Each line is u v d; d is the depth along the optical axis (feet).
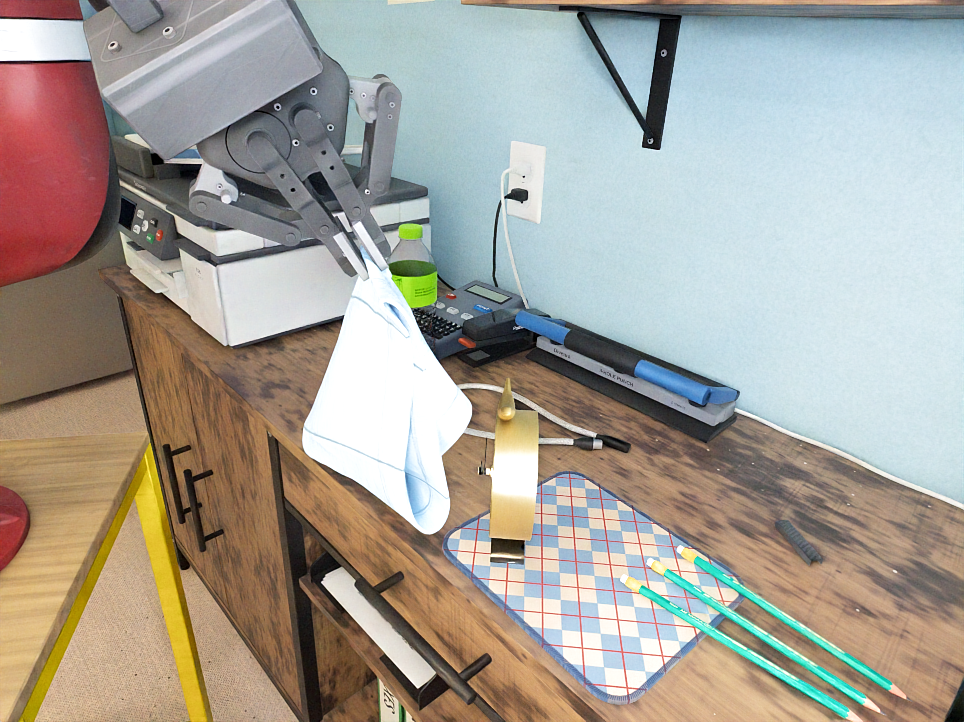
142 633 4.436
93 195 1.870
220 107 0.730
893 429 2.304
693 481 2.227
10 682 1.636
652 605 1.716
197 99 0.711
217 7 0.677
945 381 2.143
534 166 3.168
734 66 2.357
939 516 2.110
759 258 2.488
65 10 1.751
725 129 2.446
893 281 2.173
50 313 6.696
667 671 1.546
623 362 2.474
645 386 2.633
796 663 1.587
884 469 2.366
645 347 3.002
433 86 3.563
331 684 3.506
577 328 3.001
